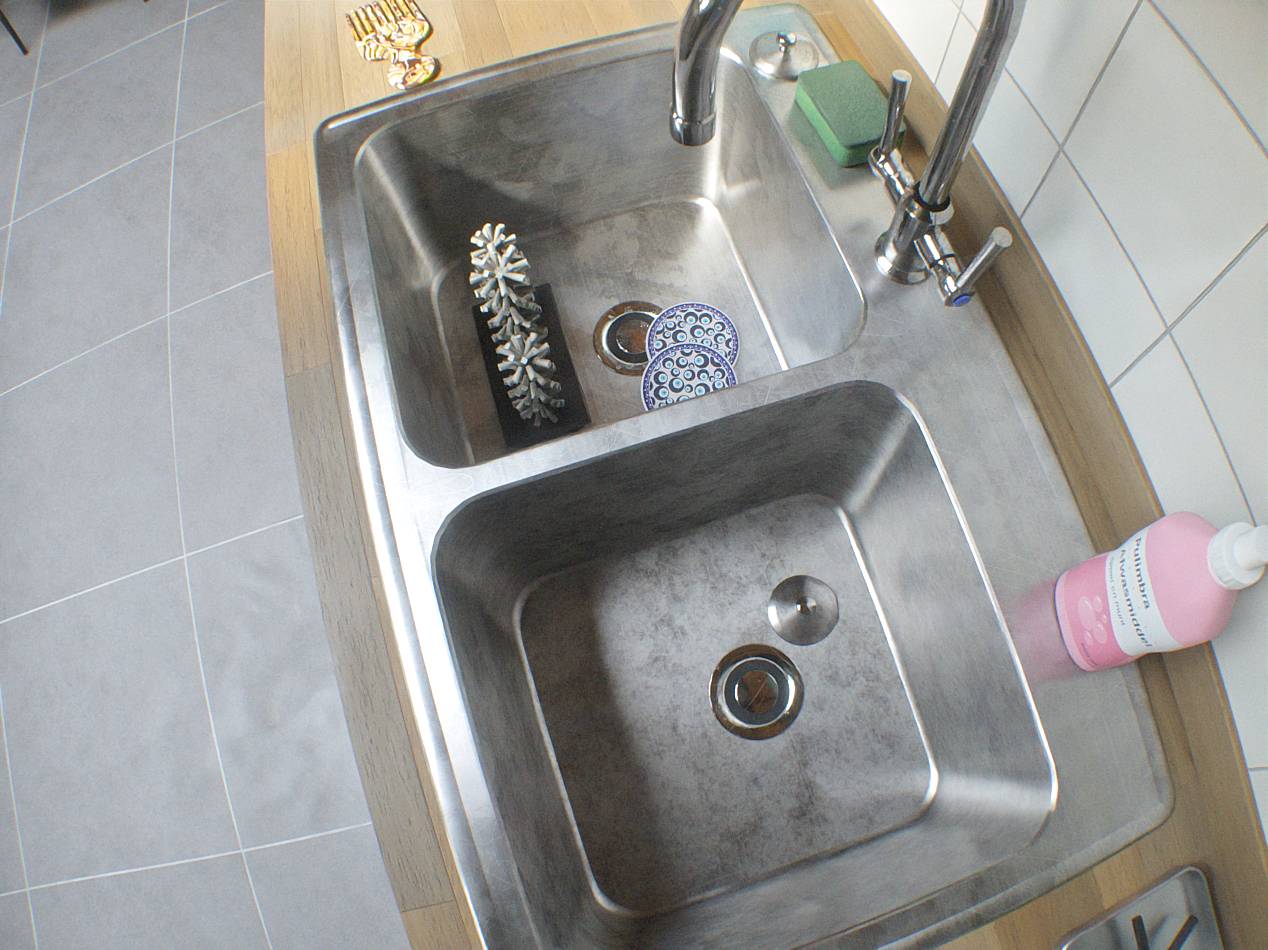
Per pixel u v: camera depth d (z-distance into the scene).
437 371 0.794
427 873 0.494
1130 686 0.523
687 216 0.906
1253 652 0.428
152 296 1.678
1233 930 0.461
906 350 0.605
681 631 0.763
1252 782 0.440
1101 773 0.505
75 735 1.363
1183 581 0.381
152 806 1.327
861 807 0.711
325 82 0.707
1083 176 0.480
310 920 1.272
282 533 1.499
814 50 0.699
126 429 1.572
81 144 1.862
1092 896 0.479
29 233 1.766
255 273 1.686
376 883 1.299
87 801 1.322
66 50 2.014
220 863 1.298
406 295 0.745
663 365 0.826
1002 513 0.565
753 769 0.723
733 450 0.646
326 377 0.605
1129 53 0.383
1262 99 0.302
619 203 0.896
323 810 1.338
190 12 2.024
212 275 1.689
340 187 0.660
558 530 0.684
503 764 0.562
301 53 0.724
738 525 0.795
